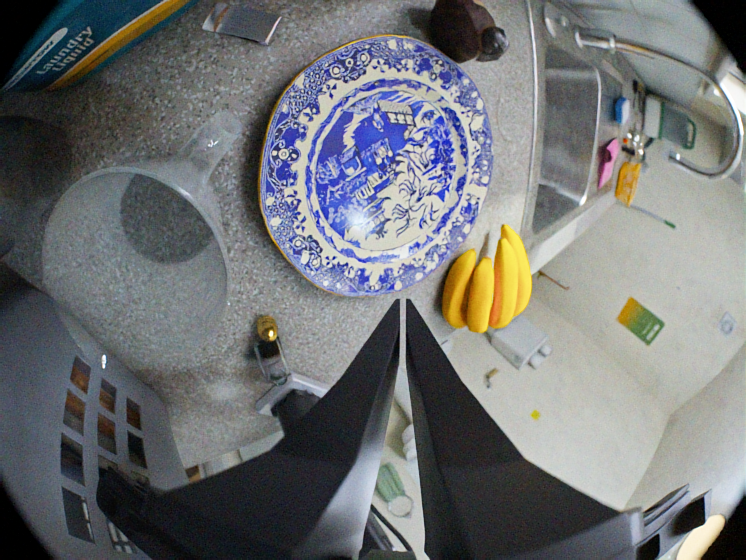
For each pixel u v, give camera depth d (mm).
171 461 158
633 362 1457
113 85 72
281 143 152
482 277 322
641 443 1028
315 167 187
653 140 729
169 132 120
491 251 394
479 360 2054
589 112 392
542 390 1707
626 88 410
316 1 110
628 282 1375
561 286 2004
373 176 217
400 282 287
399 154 216
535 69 228
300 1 105
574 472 1140
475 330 374
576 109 417
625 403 1343
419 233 282
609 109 405
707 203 553
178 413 243
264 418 332
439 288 370
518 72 225
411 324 73
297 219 192
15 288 60
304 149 166
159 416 189
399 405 1765
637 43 120
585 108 395
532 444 1415
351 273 248
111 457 89
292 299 251
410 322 73
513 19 173
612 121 445
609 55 282
